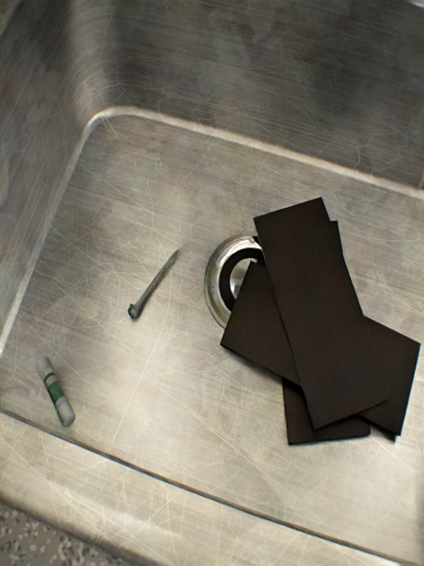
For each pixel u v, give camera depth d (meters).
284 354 0.518
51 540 0.299
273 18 0.528
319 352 0.512
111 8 0.573
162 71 0.609
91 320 0.547
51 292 0.560
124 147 0.633
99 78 0.624
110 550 0.296
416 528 0.462
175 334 0.540
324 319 0.525
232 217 0.592
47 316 0.549
